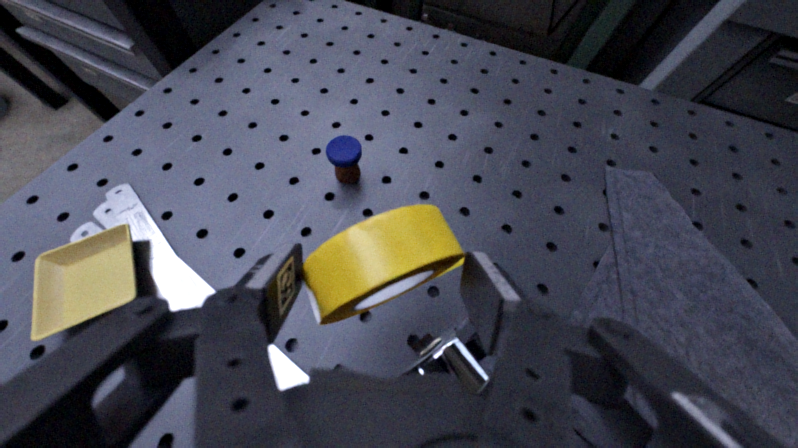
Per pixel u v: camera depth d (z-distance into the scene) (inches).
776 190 13.85
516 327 2.80
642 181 13.44
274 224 12.36
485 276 3.84
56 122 51.80
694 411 2.01
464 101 16.21
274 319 3.58
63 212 12.38
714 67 17.42
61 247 10.76
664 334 10.38
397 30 19.25
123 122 14.86
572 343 2.91
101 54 25.26
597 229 12.63
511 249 12.09
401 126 15.20
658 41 29.15
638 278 11.34
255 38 18.46
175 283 10.84
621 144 14.99
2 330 10.44
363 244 3.75
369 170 13.81
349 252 3.76
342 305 3.73
